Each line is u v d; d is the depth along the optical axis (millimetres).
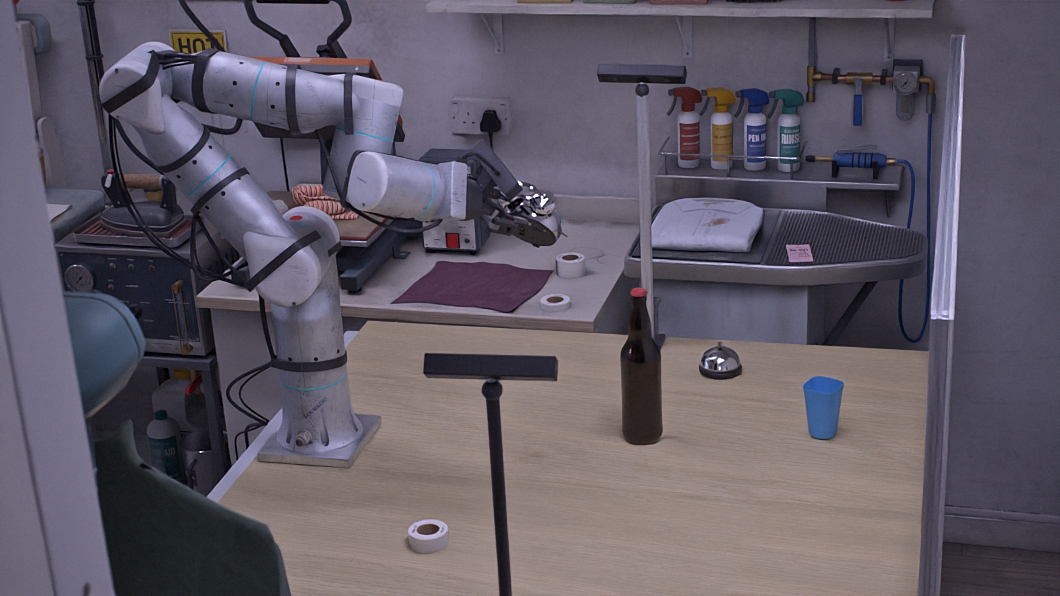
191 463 4120
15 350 1249
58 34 4336
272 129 3938
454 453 3027
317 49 3864
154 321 3960
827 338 3703
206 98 2799
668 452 2986
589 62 3962
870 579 2569
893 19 3718
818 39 3789
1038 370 3947
